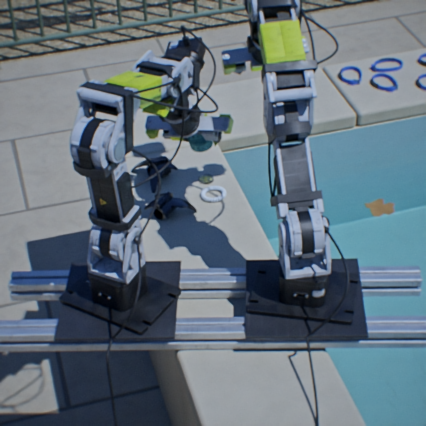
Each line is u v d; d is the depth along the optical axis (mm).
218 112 2397
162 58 1790
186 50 1797
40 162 3210
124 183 1647
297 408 1637
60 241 2876
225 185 2153
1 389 2421
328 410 1631
